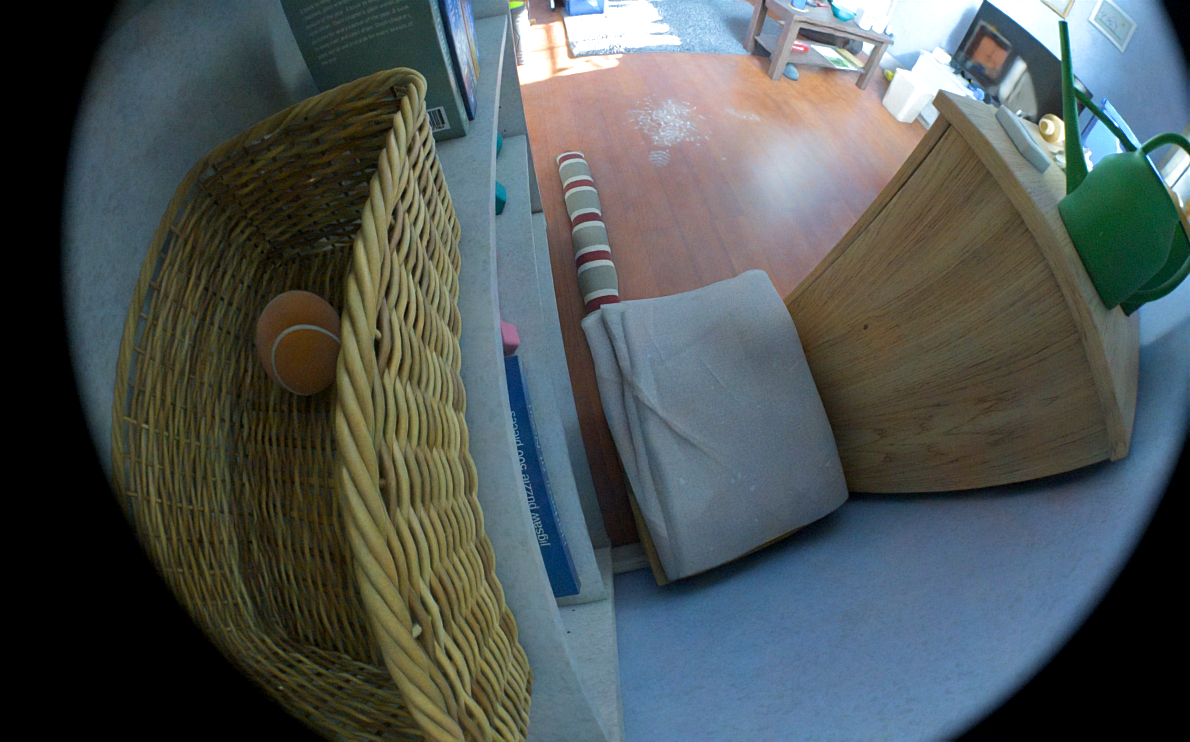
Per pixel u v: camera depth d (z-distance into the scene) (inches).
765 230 43.92
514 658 3.29
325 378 5.36
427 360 5.02
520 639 3.97
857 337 17.60
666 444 17.06
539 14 80.08
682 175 47.93
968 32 50.26
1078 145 5.28
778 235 43.68
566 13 79.36
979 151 8.50
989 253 8.98
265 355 4.24
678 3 90.73
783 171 50.84
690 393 18.66
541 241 35.97
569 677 3.48
